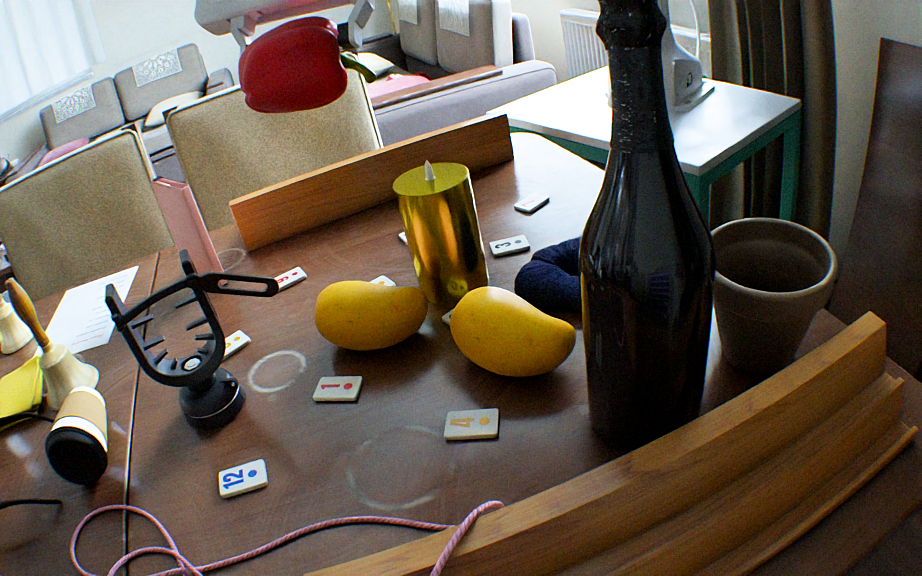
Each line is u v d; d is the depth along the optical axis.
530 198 0.758
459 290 0.593
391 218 0.800
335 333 0.535
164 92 3.742
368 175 0.821
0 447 0.512
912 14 0.907
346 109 1.199
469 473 0.413
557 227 0.691
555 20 2.572
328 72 0.420
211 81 3.408
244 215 0.778
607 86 1.098
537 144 0.928
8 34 3.278
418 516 0.388
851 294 1.259
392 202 0.844
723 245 0.447
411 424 0.468
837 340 0.334
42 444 0.511
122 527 0.407
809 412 0.320
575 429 0.428
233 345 0.604
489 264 0.652
